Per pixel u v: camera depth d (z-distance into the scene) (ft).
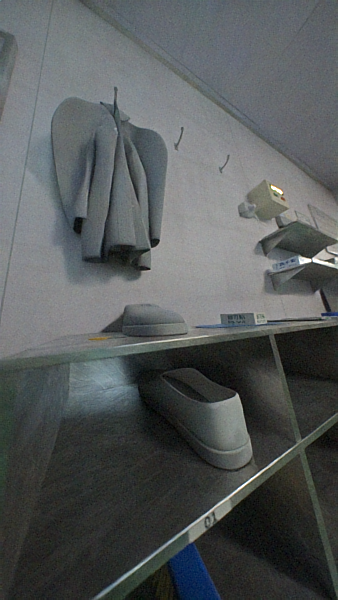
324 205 5.803
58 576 0.324
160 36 2.927
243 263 2.577
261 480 0.509
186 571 0.515
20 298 1.192
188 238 2.170
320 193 6.026
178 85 3.288
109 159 1.377
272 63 3.311
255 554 0.640
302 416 0.789
